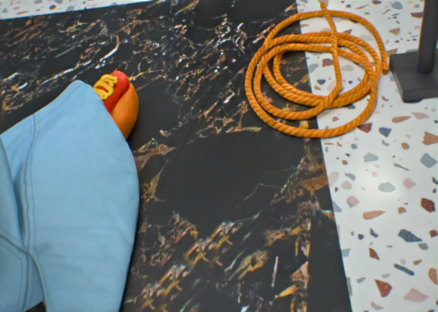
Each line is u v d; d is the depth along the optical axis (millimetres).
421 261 396
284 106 541
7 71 665
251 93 552
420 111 510
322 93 550
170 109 564
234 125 531
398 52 581
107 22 719
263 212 446
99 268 401
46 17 753
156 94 587
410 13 631
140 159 515
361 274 395
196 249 429
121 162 458
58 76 641
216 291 399
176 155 512
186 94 579
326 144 496
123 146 466
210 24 677
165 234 445
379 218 428
